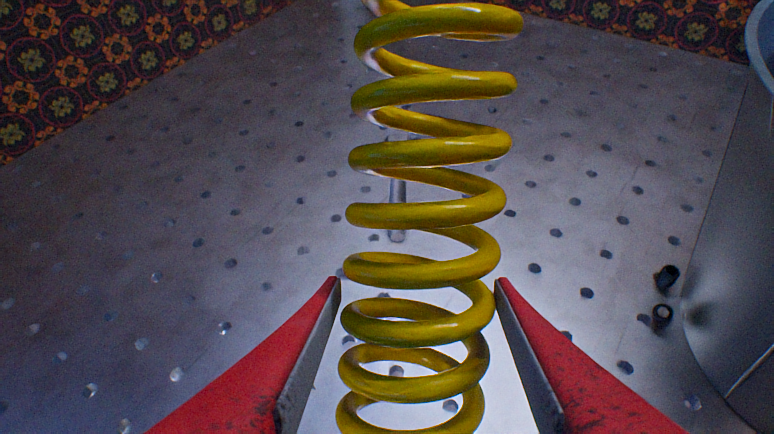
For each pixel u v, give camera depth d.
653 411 0.085
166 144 0.613
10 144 0.599
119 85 0.687
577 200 0.509
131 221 0.520
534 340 0.114
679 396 0.359
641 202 0.499
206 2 0.749
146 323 0.429
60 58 0.608
